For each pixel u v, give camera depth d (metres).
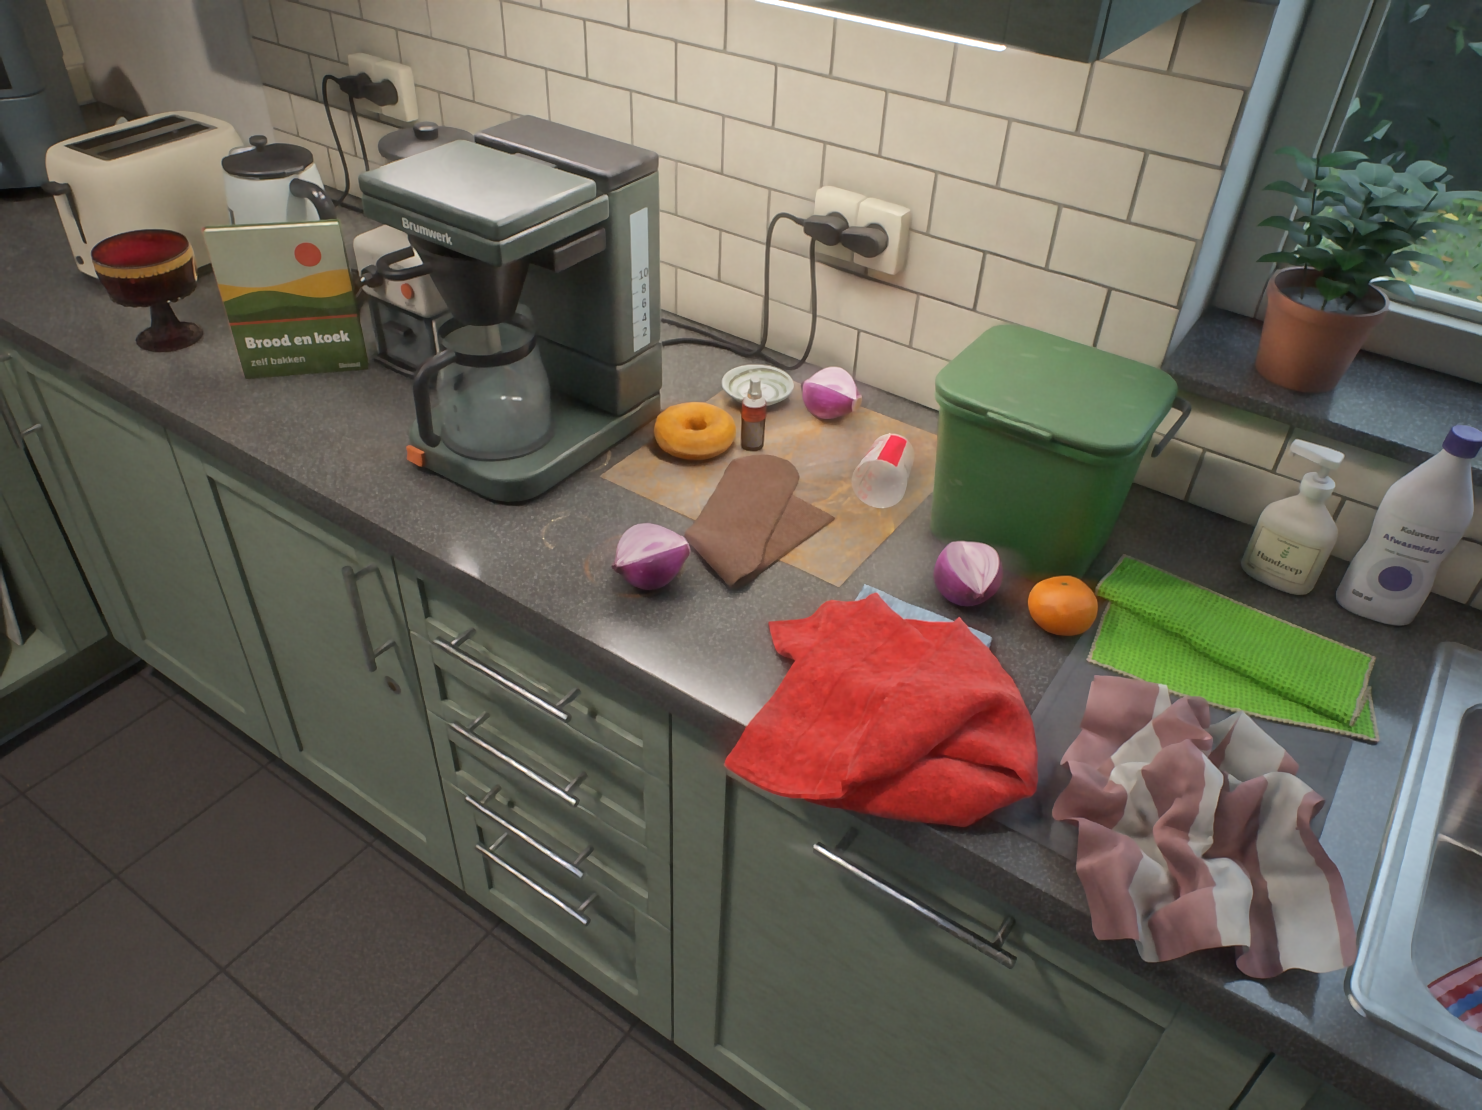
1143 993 0.908
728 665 1.067
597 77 1.493
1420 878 0.904
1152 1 0.883
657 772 1.181
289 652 1.645
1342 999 0.820
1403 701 1.066
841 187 1.362
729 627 1.110
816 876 1.119
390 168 1.130
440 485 1.279
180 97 2.107
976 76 1.194
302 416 1.381
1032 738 0.955
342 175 1.927
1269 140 1.217
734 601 1.141
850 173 1.344
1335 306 1.166
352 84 1.713
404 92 1.696
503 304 1.166
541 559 1.181
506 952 1.802
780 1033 1.350
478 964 1.783
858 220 1.343
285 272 1.370
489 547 1.194
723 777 1.110
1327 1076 0.806
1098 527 1.125
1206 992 0.834
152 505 1.660
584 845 1.397
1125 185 1.162
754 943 1.269
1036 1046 1.049
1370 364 1.247
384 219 1.125
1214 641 1.094
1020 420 1.067
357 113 1.825
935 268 1.344
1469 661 1.111
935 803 0.914
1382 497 1.174
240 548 1.549
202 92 2.057
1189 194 1.130
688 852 1.232
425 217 1.089
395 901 1.867
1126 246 1.195
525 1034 1.696
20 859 1.901
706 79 1.394
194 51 2.005
